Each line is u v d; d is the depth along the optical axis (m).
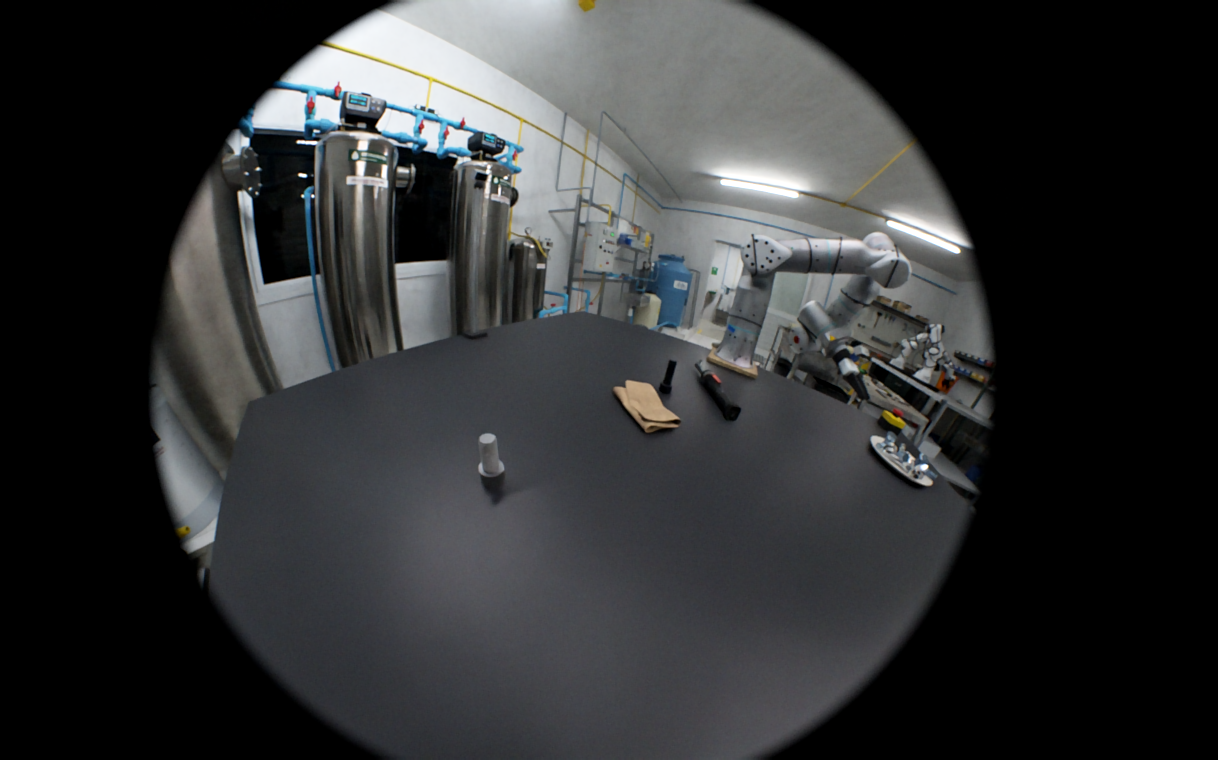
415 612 0.130
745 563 0.190
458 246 1.196
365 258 0.750
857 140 0.772
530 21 0.625
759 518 0.242
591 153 2.321
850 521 0.211
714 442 0.384
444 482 0.261
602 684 0.103
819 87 0.568
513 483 0.278
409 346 1.705
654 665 0.115
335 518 0.176
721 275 6.655
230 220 0.320
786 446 0.380
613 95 1.375
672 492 0.286
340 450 0.259
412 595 0.141
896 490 0.244
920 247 1.375
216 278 0.324
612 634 0.139
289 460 0.213
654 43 0.727
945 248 1.022
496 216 1.190
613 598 0.169
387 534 0.184
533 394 0.466
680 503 0.270
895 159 0.663
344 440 0.277
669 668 0.111
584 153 2.242
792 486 0.287
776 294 3.694
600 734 0.071
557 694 0.096
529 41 0.791
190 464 0.335
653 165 2.687
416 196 1.263
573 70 1.092
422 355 0.572
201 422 0.346
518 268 1.792
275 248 0.718
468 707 0.078
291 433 0.254
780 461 0.341
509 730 0.070
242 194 0.450
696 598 0.164
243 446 0.196
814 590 0.144
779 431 0.426
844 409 0.571
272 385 0.637
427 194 1.317
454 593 0.154
